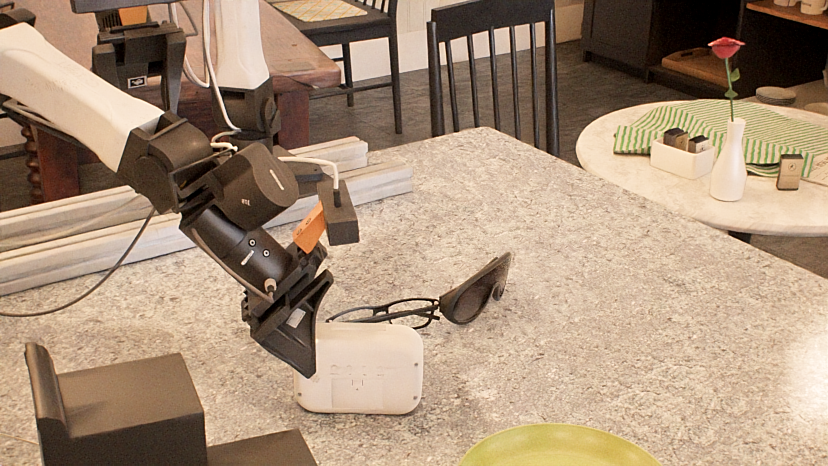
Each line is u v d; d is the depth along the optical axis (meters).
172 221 1.564
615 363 1.332
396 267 1.544
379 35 4.180
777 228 1.859
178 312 1.418
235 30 1.550
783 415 1.243
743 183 1.925
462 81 5.016
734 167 1.911
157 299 1.447
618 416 1.233
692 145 2.018
